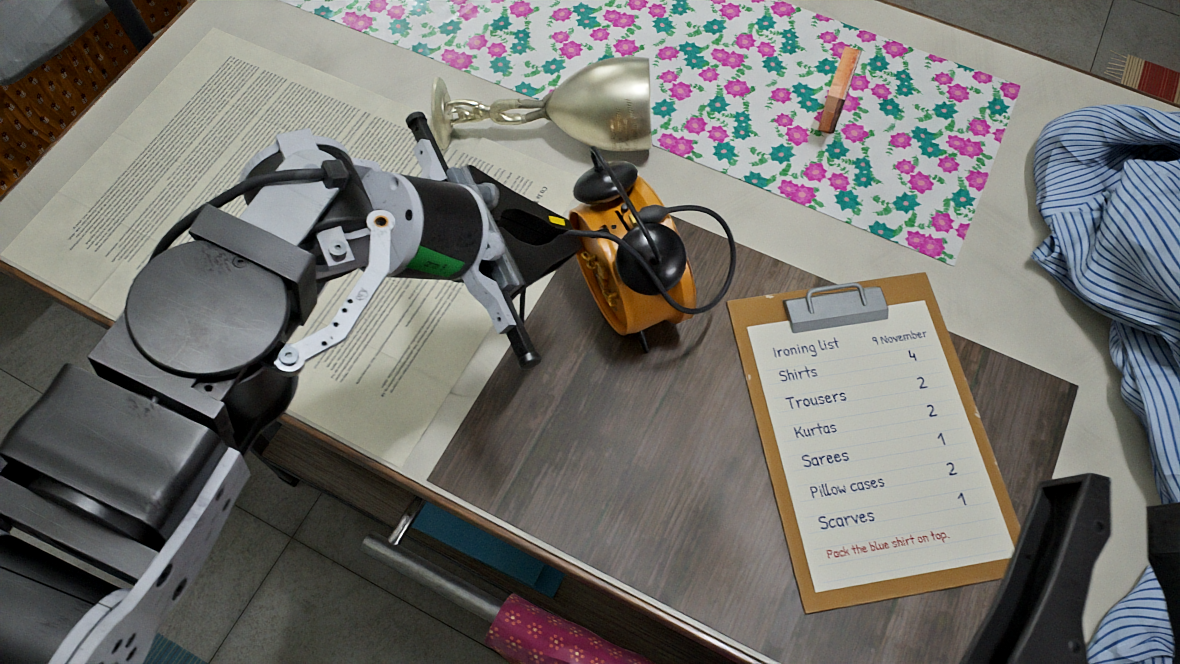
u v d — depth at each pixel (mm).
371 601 1333
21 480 350
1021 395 677
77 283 733
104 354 341
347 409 679
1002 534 624
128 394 342
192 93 826
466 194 488
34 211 768
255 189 413
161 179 781
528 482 650
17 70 957
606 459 658
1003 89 816
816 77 824
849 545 622
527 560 1172
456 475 653
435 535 1203
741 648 597
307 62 842
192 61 844
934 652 593
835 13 863
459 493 647
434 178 516
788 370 684
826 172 774
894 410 667
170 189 776
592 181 618
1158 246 620
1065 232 703
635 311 627
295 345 375
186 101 821
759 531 632
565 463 657
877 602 608
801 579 613
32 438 326
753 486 647
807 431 661
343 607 1330
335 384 689
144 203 769
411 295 724
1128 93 814
